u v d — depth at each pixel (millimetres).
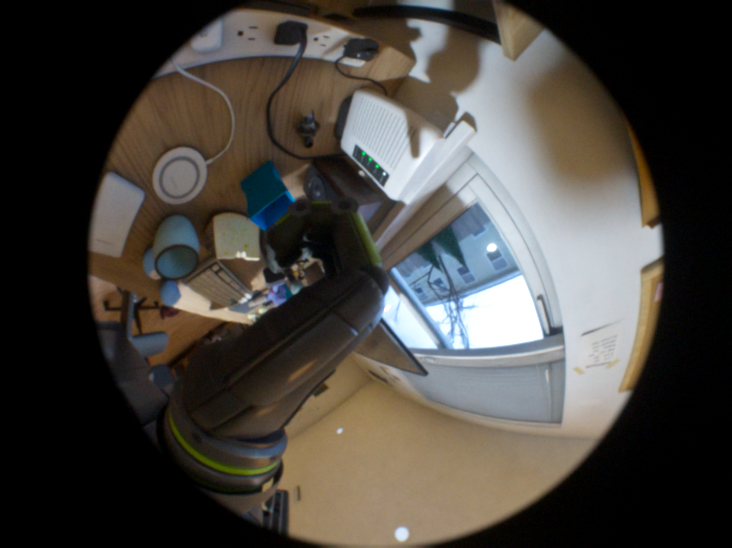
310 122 167
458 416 859
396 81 177
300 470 676
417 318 773
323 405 2249
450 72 125
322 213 66
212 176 134
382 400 1981
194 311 284
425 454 680
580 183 78
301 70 89
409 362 284
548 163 114
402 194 257
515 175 174
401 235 582
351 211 68
